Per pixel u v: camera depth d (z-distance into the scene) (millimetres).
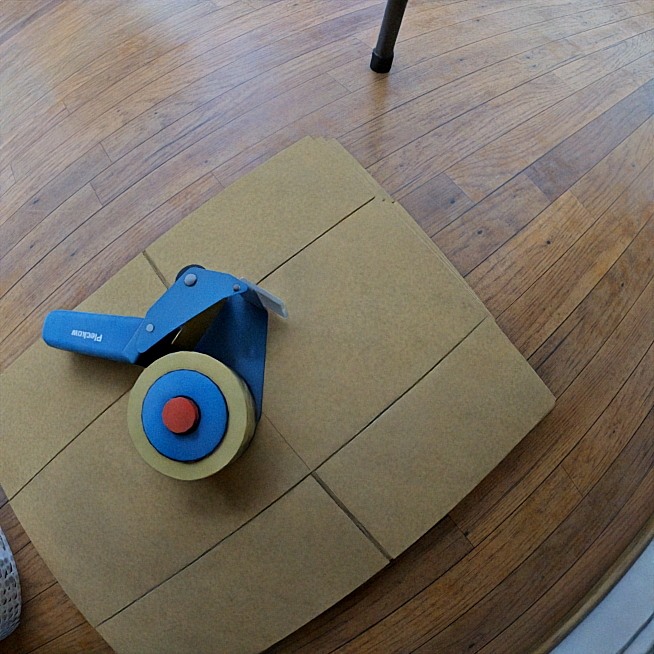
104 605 284
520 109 438
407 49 460
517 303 376
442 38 469
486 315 349
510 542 324
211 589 293
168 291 293
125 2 509
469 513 331
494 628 303
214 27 474
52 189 408
